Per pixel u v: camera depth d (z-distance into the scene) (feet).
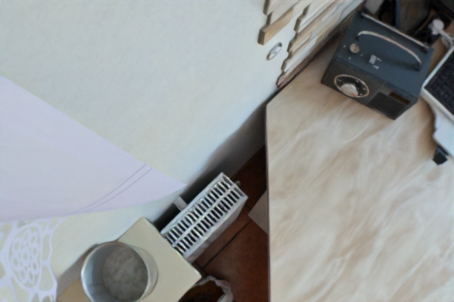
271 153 3.167
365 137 3.210
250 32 1.871
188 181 3.421
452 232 2.998
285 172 3.127
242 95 2.652
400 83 2.845
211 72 1.882
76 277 2.859
